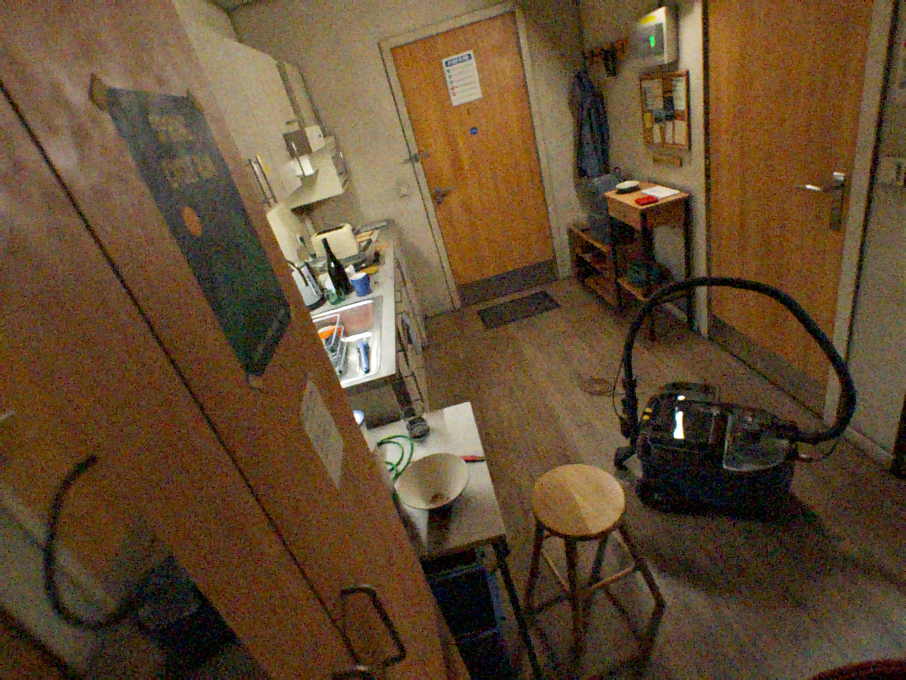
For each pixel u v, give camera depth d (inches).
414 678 29.72
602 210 122.73
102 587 9.68
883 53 52.88
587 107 126.90
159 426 13.03
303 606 18.18
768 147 74.35
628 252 124.05
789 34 64.83
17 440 8.81
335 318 87.50
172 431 13.51
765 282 84.04
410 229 146.95
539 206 147.09
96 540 9.86
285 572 17.56
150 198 15.83
